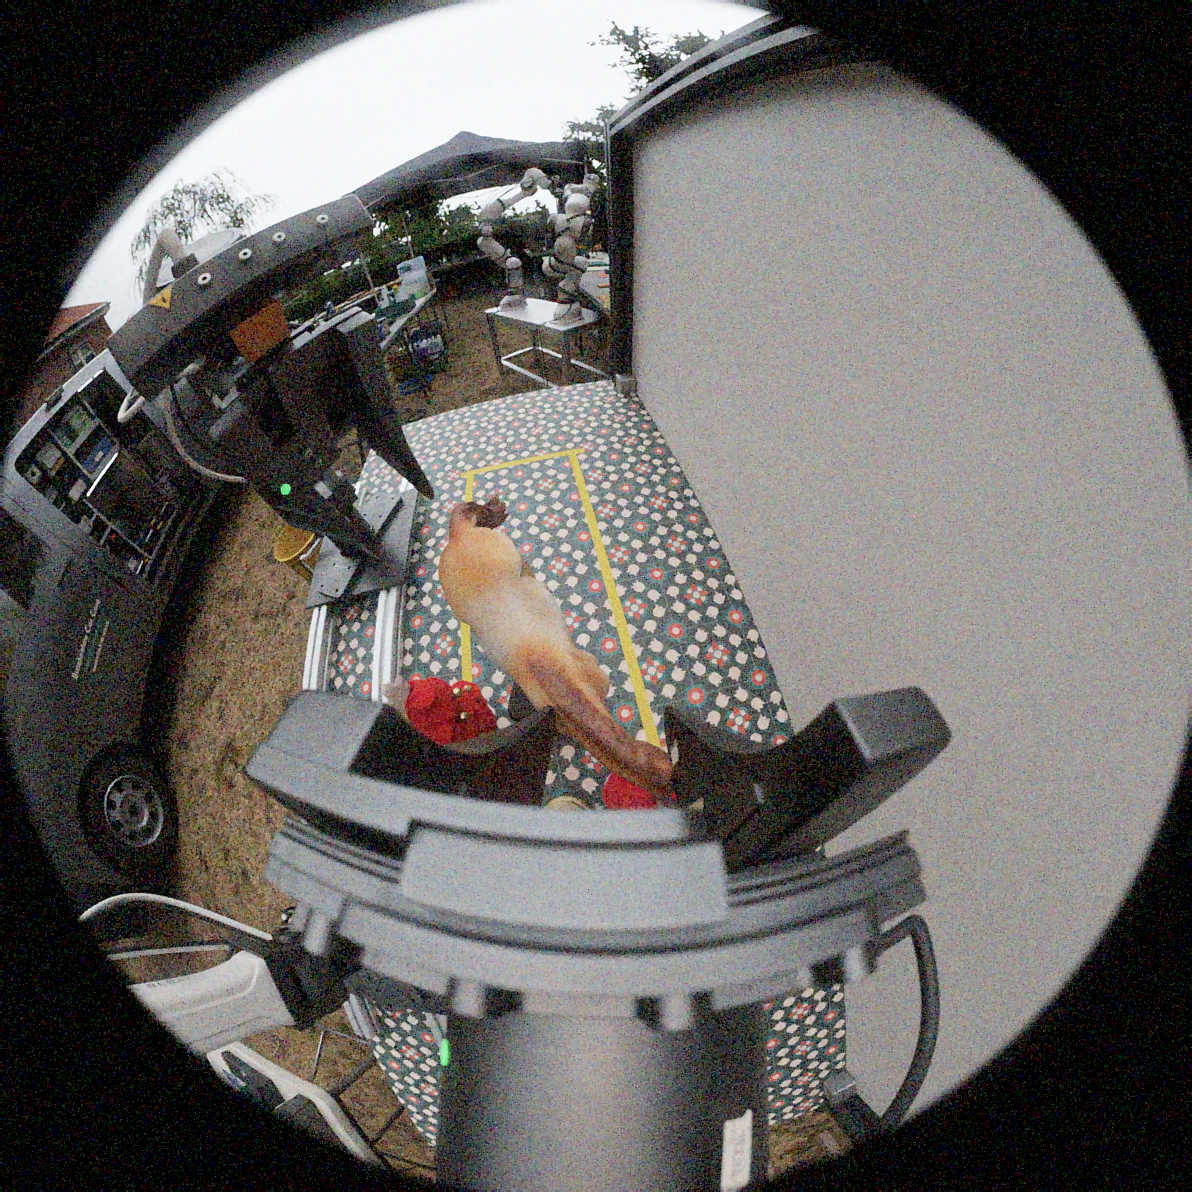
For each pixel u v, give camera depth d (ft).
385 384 0.469
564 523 1.618
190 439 3.786
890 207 0.189
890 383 0.442
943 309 0.242
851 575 0.732
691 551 1.512
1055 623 0.203
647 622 1.356
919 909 0.377
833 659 0.853
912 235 0.197
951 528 0.407
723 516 1.428
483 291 15.010
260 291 0.177
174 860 1.852
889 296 0.333
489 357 8.527
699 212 0.704
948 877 0.331
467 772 0.196
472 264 15.118
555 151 5.386
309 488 0.426
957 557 0.405
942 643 0.463
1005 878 0.183
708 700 1.193
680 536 1.555
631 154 0.781
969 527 0.365
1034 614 0.245
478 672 1.280
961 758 0.390
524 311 5.696
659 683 1.236
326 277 20.256
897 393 0.435
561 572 1.484
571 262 3.956
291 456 0.445
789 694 1.125
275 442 0.430
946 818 0.395
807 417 0.739
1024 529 0.249
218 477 0.751
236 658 4.076
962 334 0.235
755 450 1.044
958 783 0.385
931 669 0.494
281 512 0.489
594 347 8.380
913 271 0.249
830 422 0.662
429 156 4.944
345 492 1.145
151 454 3.194
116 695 1.809
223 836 2.488
